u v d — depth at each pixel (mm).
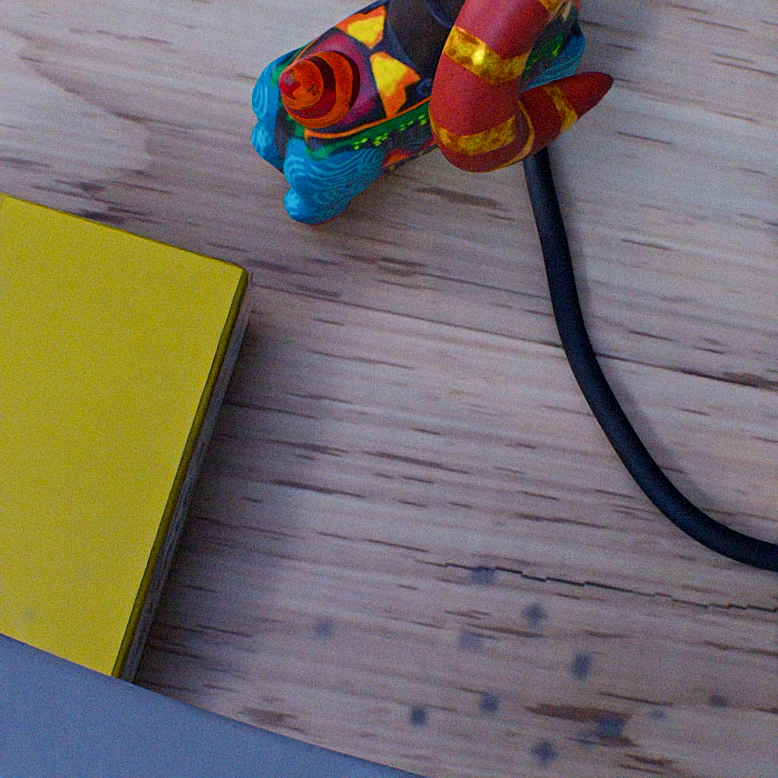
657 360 336
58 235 301
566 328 332
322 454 329
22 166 335
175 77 339
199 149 337
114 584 293
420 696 323
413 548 327
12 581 292
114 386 298
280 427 330
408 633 325
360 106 292
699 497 332
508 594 327
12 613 291
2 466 295
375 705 322
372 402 331
